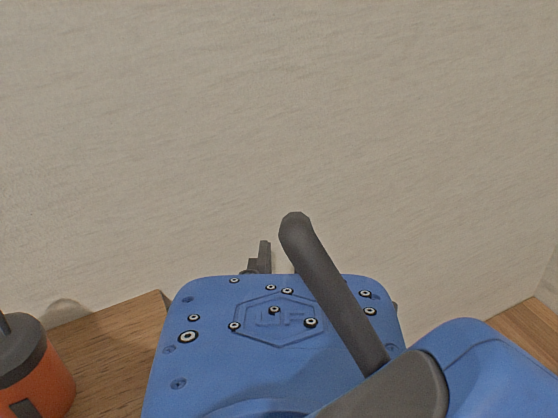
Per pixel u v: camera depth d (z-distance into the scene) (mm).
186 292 207
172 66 268
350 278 214
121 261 331
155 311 341
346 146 365
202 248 358
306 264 86
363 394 89
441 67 362
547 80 431
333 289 89
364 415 86
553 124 477
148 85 268
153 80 268
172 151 299
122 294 349
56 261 307
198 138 302
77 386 297
